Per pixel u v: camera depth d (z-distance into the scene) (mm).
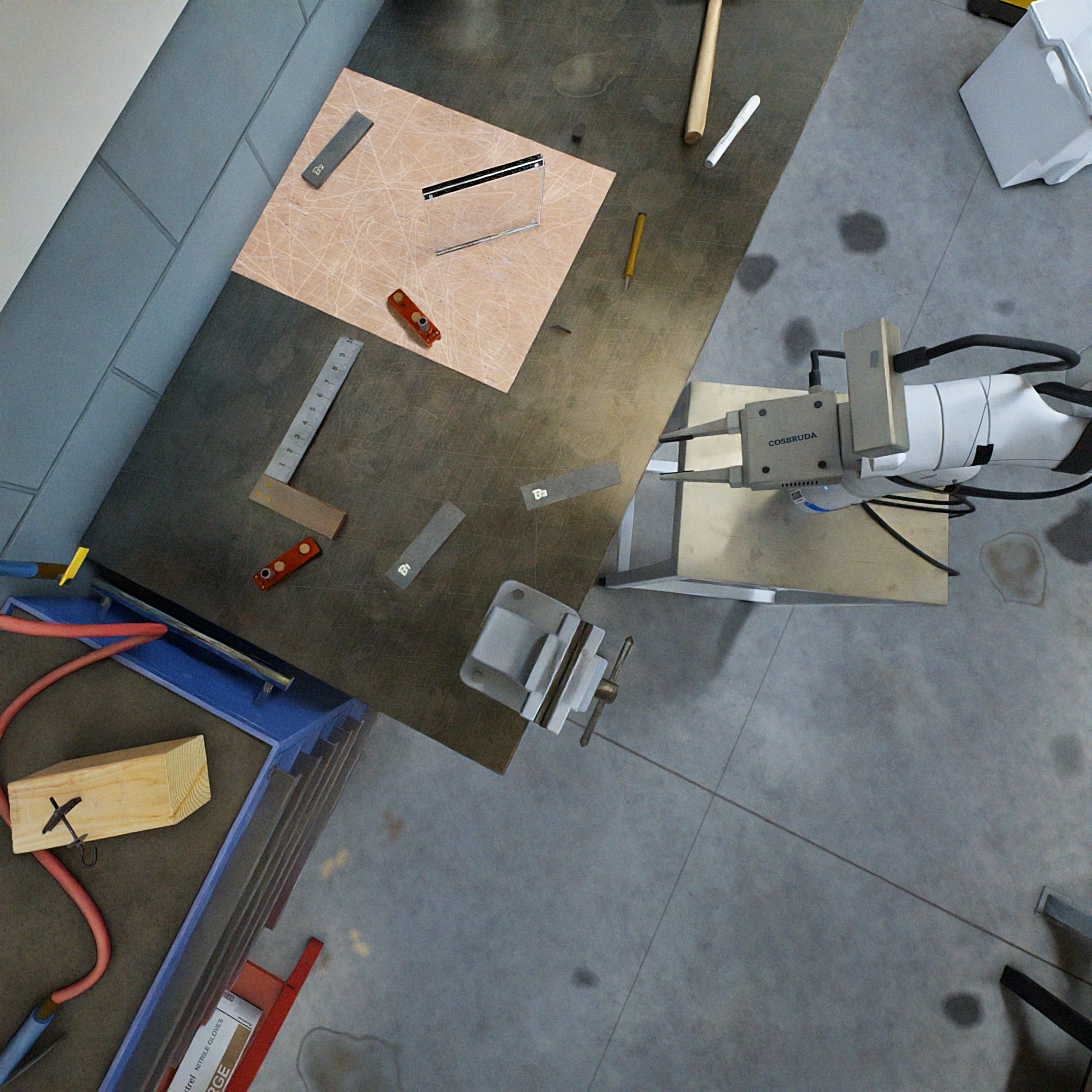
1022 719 1597
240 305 917
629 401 860
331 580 849
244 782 759
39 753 780
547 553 837
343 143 935
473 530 847
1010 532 1666
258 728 767
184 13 664
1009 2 1820
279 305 913
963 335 1750
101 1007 732
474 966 1593
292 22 817
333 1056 1583
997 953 1525
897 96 1867
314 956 1557
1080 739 1582
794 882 1576
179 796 692
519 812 1640
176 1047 846
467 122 935
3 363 650
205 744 769
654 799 1624
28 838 679
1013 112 1712
